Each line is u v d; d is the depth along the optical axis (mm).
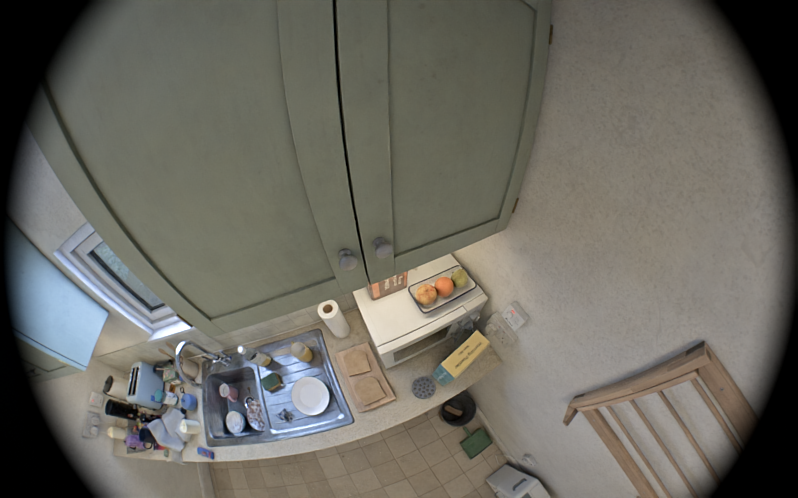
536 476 522
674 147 95
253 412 618
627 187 209
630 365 216
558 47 194
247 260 260
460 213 432
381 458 929
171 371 449
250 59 107
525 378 627
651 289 186
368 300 733
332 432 537
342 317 800
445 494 668
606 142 219
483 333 871
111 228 78
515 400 707
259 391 609
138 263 128
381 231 350
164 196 129
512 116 314
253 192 209
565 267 410
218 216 196
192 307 229
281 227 262
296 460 813
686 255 110
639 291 214
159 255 156
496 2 135
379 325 659
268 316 346
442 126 276
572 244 377
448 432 1087
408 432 1105
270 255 279
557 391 459
